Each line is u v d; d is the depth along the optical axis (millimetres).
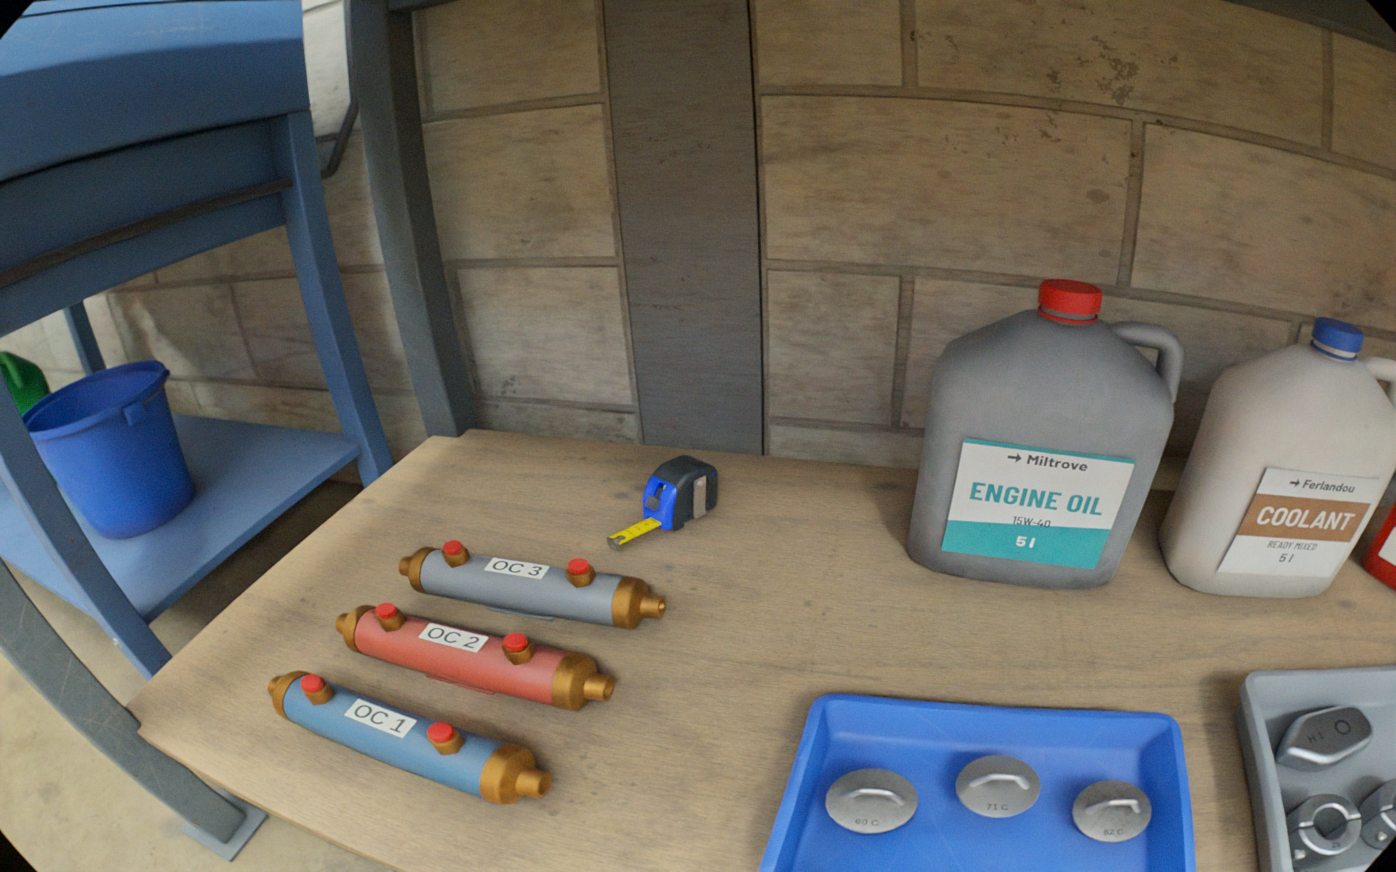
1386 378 410
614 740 447
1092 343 465
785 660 515
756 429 864
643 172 716
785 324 776
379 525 700
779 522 686
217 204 599
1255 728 340
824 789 397
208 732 423
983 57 553
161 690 457
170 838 468
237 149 624
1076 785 370
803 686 489
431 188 785
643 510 686
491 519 707
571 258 800
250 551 957
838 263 724
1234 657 450
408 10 596
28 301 425
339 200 826
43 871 365
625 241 768
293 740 429
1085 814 326
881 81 596
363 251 862
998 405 491
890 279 715
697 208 726
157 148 520
